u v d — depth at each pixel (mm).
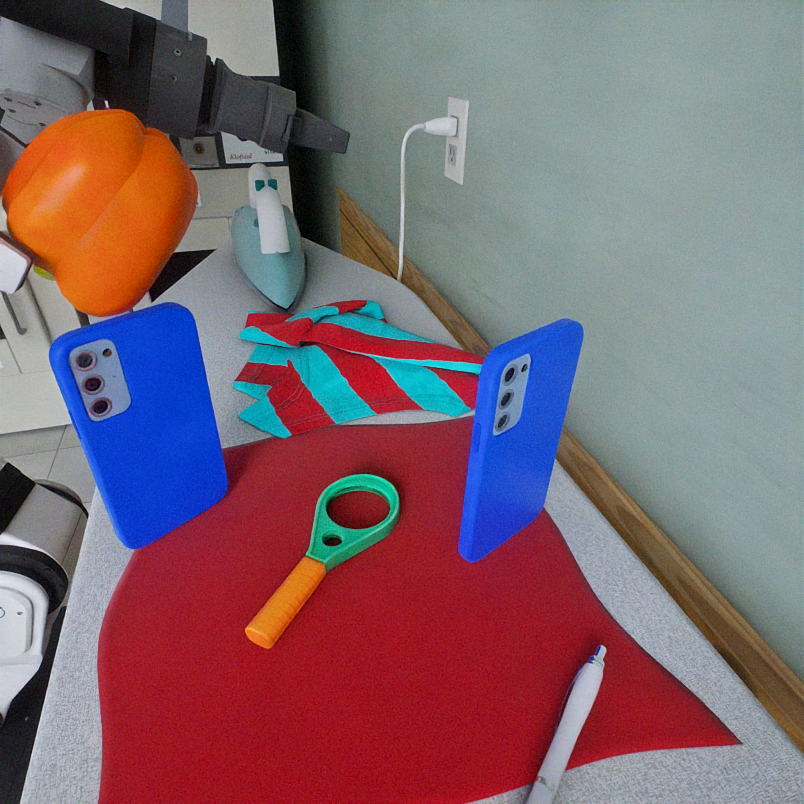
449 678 297
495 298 774
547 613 331
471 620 327
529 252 664
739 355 400
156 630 319
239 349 612
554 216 601
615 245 512
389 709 283
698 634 323
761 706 289
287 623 312
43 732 274
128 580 348
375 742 270
